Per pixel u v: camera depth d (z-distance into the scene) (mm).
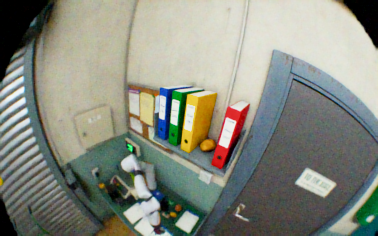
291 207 661
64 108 605
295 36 326
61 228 611
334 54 236
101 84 832
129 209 1023
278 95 490
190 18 532
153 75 845
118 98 1052
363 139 249
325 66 302
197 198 1141
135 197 1102
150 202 596
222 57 568
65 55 421
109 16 519
